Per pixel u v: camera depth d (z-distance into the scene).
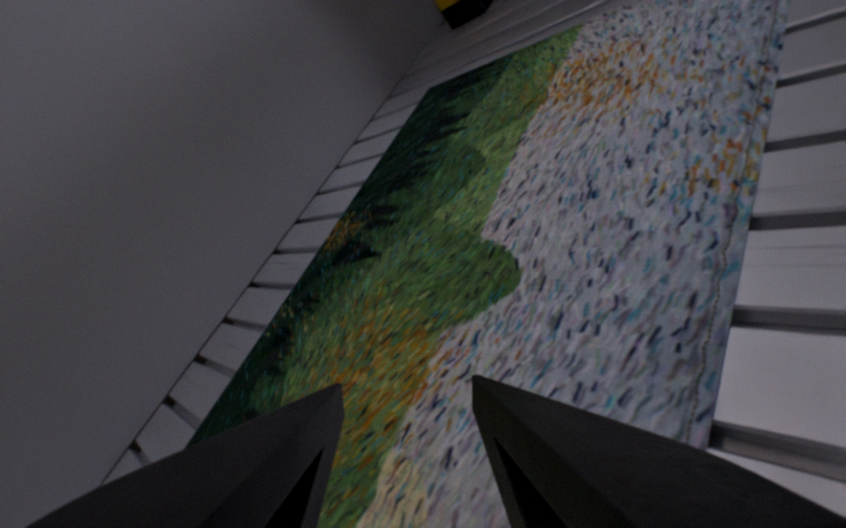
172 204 0.484
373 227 0.430
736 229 0.202
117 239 0.450
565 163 0.310
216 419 0.379
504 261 0.284
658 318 0.198
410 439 0.239
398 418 0.254
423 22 0.745
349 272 0.401
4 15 0.396
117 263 0.450
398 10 0.708
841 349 0.152
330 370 0.324
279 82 0.570
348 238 0.448
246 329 0.463
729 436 0.164
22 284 0.401
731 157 0.228
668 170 0.249
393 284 0.345
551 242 0.269
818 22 0.257
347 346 0.330
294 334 0.390
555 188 0.299
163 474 0.061
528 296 0.253
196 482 0.059
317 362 0.341
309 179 0.597
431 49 0.712
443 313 0.288
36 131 0.409
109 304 0.445
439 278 0.314
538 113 0.376
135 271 0.460
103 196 0.443
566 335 0.221
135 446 0.608
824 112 0.213
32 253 0.406
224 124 0.523
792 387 0.154
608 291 0.222
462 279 0.298
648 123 0.284
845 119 0.205
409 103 0.608
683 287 0.200
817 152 0.203
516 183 0.330
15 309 0.398
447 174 0.406
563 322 0.227
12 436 0.395
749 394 0.160
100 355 0.439
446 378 0.251
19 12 0.403
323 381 0.320
